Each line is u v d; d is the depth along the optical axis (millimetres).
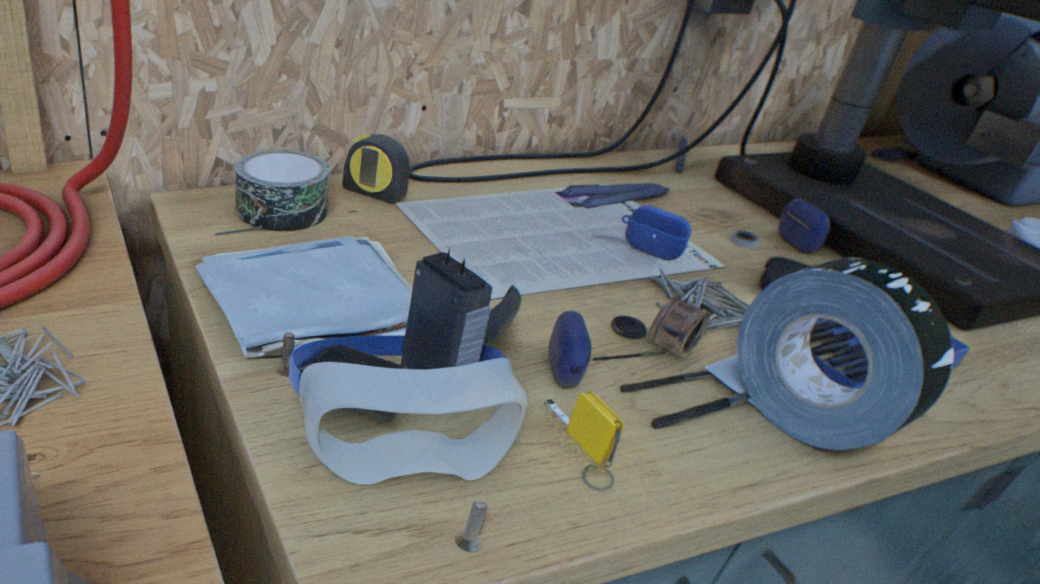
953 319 676
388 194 847
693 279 737
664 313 618
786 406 550
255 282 691
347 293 676
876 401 486
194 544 411
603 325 669
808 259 779
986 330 676
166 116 839
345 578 454
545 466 529
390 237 791
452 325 530
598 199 851
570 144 1004
